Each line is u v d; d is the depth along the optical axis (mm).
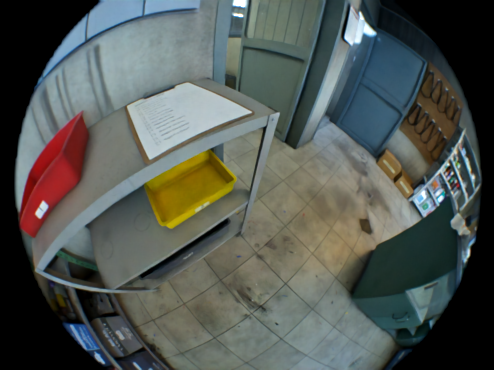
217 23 271
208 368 351
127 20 88
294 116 1363
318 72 904
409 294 243
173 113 253
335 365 299
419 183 1308
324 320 625
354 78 1468
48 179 64
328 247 974
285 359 437
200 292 716
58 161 78
